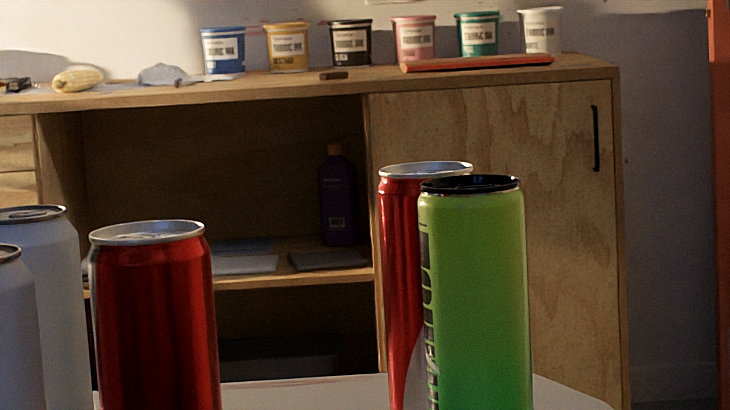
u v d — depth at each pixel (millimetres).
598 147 3148
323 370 3551
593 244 3215
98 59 3731
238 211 3760
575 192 3197
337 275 3235
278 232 3769
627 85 3765
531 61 3271
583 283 3228
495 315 795
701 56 3757
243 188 3751
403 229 852
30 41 3721
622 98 3769
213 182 3747
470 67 3302
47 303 792
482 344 796
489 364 798
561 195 3198
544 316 3237
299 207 3761
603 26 3741
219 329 3804
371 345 3818
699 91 3770
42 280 790
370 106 3162
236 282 3233
